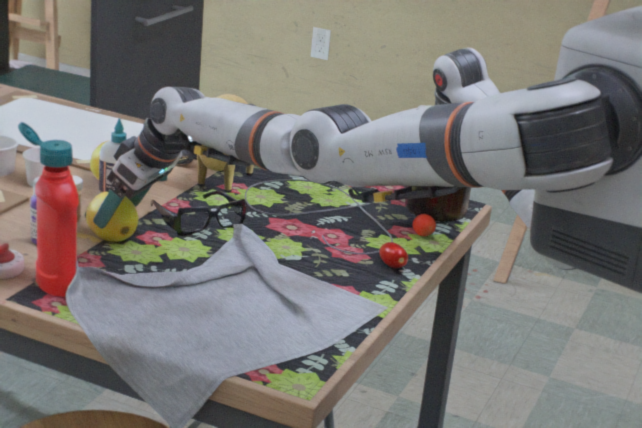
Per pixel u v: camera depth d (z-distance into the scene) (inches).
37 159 75.82
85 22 183.53
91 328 58.12
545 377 115.17
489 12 154.92
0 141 77.08
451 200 74.67
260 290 63.68
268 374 55.67
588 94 42.97
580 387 113.99
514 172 44.32
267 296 63.10
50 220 59.30
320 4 165.09
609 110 44.89
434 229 72.08
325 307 62.52
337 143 51.49
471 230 74.60
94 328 58.14
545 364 117.61
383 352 116.84
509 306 129.01
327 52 166.91
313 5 165.61
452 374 114.05
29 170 74.08
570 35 46.87
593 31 46.54
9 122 84.57
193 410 56.15
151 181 64.91
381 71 164.53
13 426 99.15
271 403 54.30
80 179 69.01
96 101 97.49
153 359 56.37
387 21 161.59
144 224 70.54
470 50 68.14
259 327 59.79
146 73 103.91
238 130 57.04
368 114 167.67
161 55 105.59
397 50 162.41
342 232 72.17
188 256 66.95
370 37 163.50
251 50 172.39
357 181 51.83
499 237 146.81
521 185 44.93
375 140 49.81
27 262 64.43
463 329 122.98
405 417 106.09
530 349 120.25
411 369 114.22
